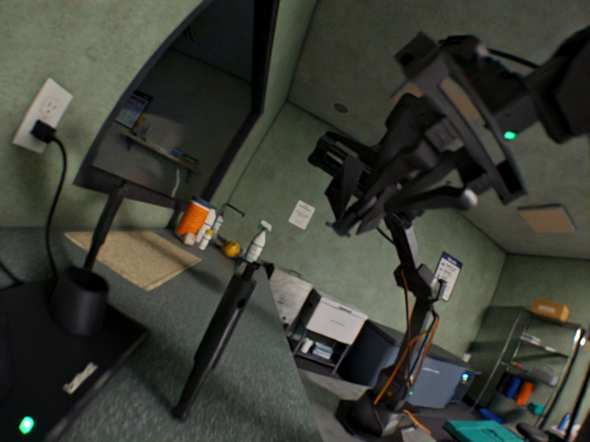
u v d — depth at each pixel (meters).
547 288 2.541
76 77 0.276
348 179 0.229
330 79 2.159
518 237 2.884
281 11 0.956
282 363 0.424
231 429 0.204
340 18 1.421
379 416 0.477
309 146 2.935
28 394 0.085
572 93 0.073
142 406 0.170
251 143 2.328
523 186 0.139
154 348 0.272
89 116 0.359
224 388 0.272
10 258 0.202
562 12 0.524
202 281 0.674
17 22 0.121
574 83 0.070
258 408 0.262
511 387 2.136
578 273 2.110
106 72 0.338
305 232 2.896
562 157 1.300
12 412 0.064
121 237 0.600
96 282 0.231
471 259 3.389
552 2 0.522
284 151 2.876
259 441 0.202
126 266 0.452
